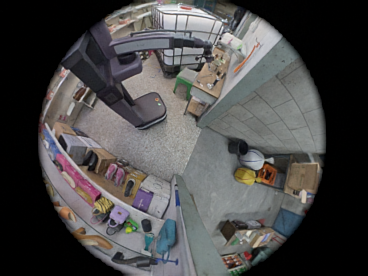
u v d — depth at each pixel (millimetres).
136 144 1344
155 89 1512
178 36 324
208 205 1360
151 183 969
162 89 1530
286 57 149
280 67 210
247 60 403
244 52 436
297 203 1083
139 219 544
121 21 694
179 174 1374
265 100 510
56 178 337
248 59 390
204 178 1418
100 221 395
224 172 1479
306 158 599
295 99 309
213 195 1397
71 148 614
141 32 267
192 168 1414
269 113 586
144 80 1510
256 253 1121
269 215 1509
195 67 1482
